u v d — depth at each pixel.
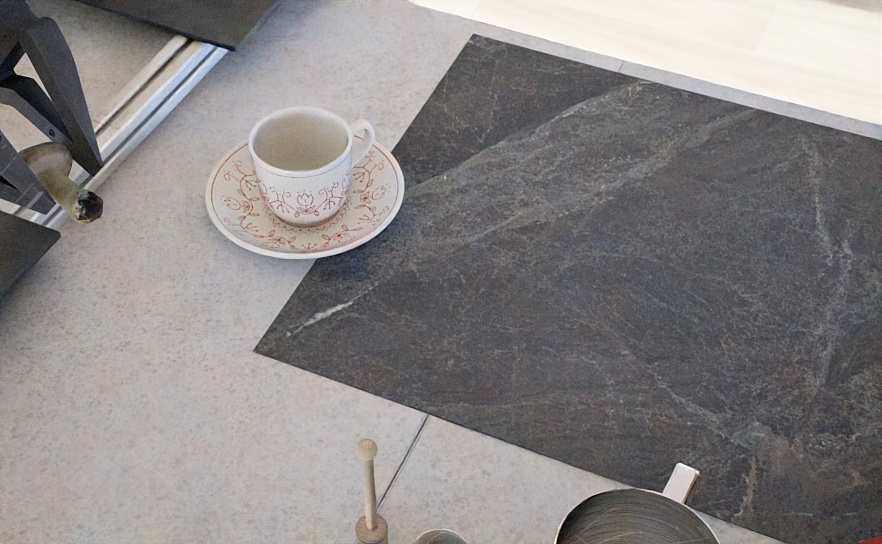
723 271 1.028
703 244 1.048
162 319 0.988
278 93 1.170
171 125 1.138
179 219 1.060
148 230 1.051
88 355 0.963
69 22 1.233
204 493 0.884
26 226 1.000
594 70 1.196
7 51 0.698
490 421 0.926
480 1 2.815
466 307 0.998
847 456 0.912
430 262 1.030
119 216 1.061
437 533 0.836
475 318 0.991
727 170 1.107
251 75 1.186
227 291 1.008
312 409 0.932
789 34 2.746
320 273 1.020
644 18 2.780
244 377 0.951
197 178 1.093
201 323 0.986
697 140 1.133
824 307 1.004
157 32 1.226
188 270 1.022
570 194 1.085
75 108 0.699
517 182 1.094
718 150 1.124
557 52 1.216
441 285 1.014
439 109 1.156
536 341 0.977
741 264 1.033
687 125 1.146
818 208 1.077
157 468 0.897
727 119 1.152
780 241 1.051
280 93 1.170
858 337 0.984
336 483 0.890
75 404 0.933
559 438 0.917
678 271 1.027
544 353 0.969
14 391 0.940
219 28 1.171
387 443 0.913
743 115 1.156
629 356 0.968
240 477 0.893
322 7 1.257
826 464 0.907
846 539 0.867
